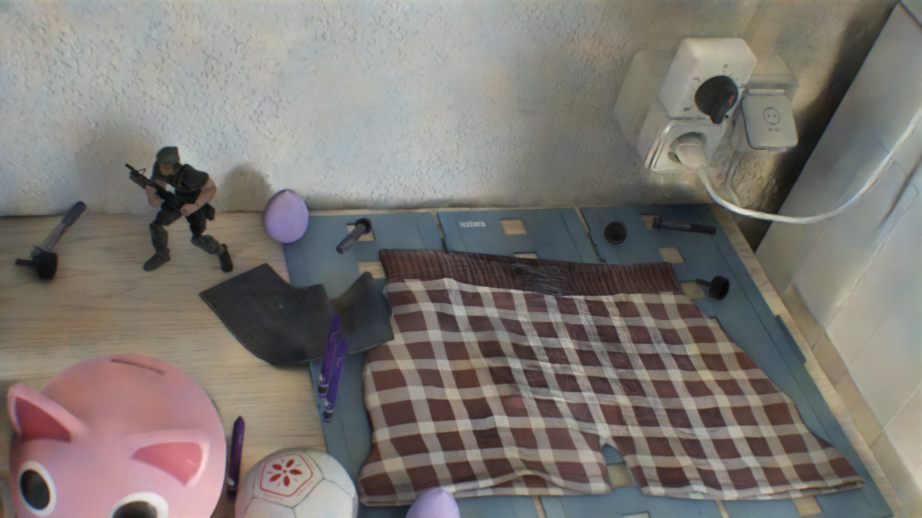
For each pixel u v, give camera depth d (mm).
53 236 938
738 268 1127
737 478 920
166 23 882
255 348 918
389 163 1057
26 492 670
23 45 864
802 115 1155
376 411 890
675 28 1022
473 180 1103
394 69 974
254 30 908
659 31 1020
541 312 1009
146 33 884
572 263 1074
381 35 944
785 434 967
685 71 960
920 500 989
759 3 1022
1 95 893
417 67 979
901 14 993
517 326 992
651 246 1122
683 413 959
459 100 1020
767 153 1186
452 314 983
